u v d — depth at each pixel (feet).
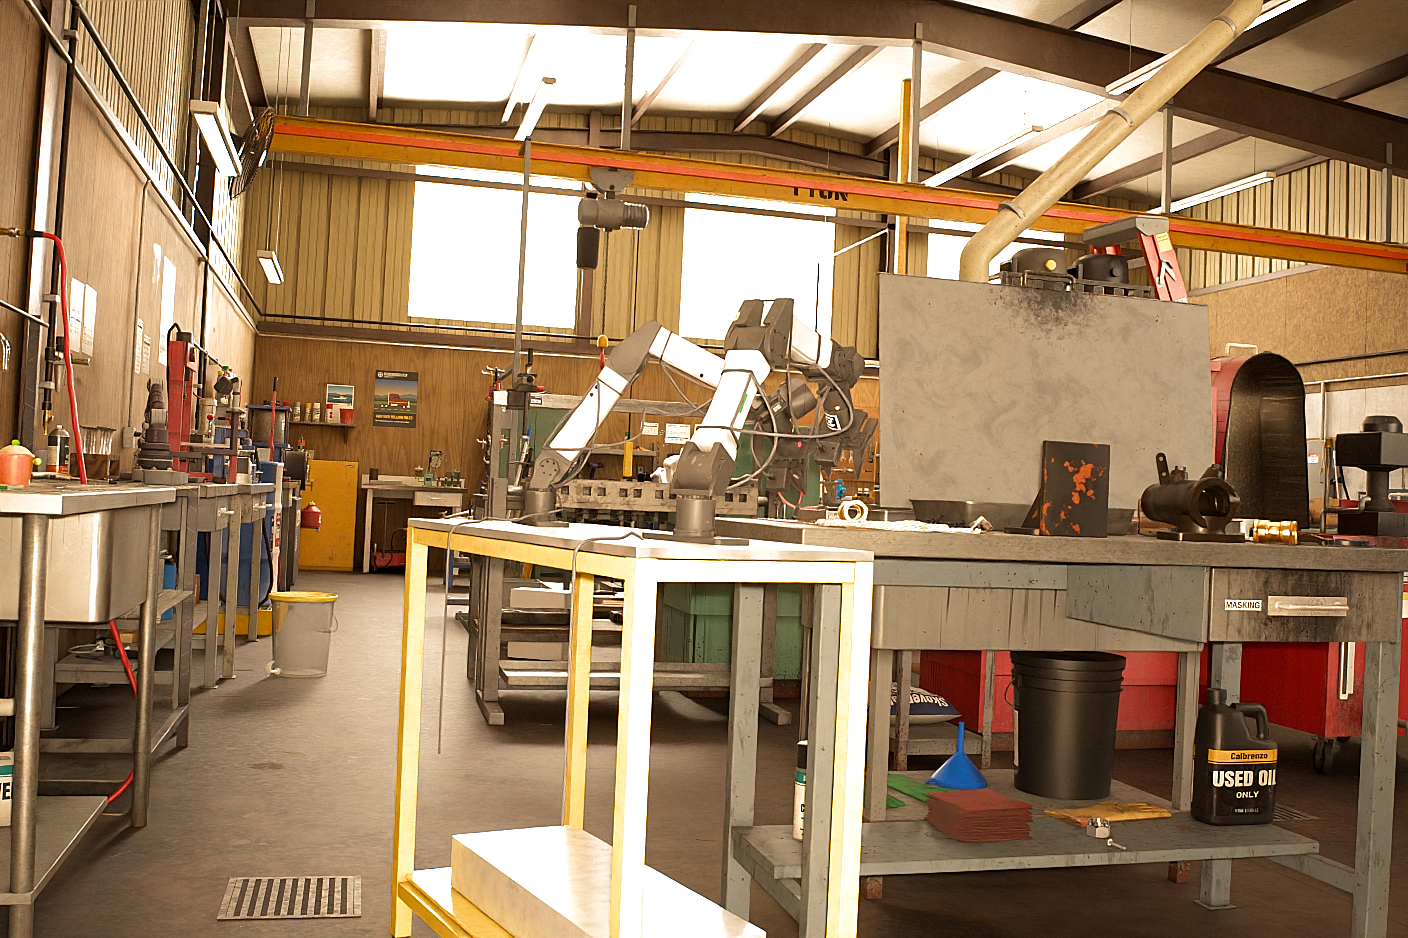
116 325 19.816
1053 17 37.010
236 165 21.587
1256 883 10.964
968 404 10.494
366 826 11.641
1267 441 19.114
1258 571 8.315
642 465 48.124
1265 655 16.596
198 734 15.310
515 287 47.667
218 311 33.306
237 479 20.882
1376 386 41.610
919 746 15.055
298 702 17.885
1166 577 8.624
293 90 43.985
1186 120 43.923
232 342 37.219
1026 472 10.554
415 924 9.101
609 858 8.114
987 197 35.622
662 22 33.331
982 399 10.532
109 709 16.560
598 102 46.985
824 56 42.448
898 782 11.483
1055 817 9.828
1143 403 10.926
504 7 32.290
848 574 6.563
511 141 32.236
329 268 45.976
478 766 14.403
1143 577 8.881
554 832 8.670
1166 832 9.468
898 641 10.236
